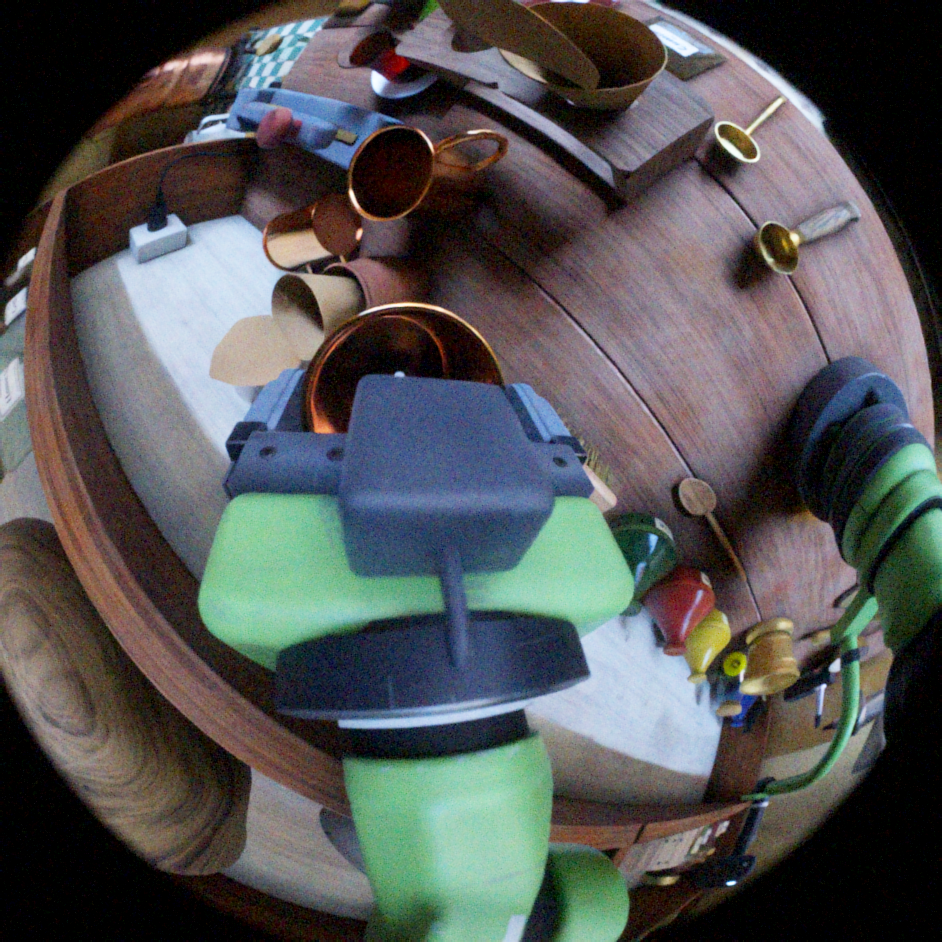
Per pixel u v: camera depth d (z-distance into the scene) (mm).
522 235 236
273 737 55
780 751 248
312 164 247
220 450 219
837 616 226
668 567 303
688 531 334
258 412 86
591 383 297
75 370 90
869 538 77
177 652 51
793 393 180
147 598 52
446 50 68
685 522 329
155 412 189
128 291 186
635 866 78
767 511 256
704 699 468
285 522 54
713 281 177
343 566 51
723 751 403
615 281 225
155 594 60
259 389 262
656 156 90
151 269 213
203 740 53
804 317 137
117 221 131
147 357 194
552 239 227
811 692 259
